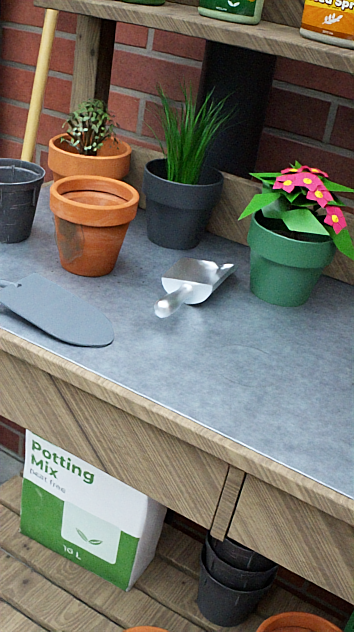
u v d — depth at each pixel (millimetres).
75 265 900
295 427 689
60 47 1294
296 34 826
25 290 833
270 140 1135
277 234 824
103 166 987
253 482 684
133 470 781
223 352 788
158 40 1172
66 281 895
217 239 1034
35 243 977
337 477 634
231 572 1114
